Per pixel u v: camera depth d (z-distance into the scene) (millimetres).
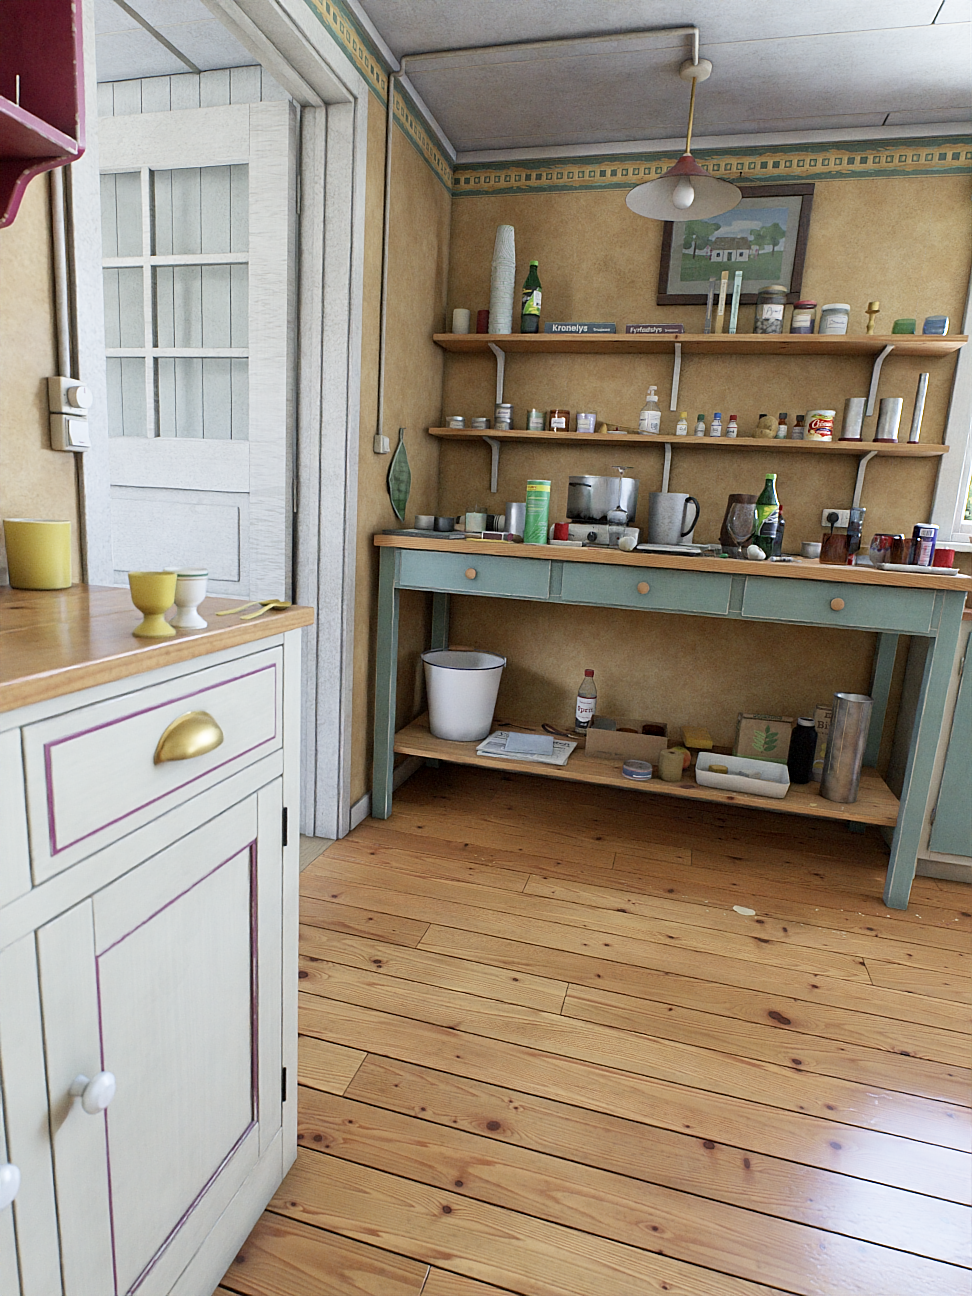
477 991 1576
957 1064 1436
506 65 2016
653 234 2429
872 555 2066
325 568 2084
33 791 592
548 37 1883
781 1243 1058
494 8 1783
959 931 1919
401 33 1901
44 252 1046
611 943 1780
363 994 1545
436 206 2452
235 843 888
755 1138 1238
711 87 2061
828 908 1999
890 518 2390
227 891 894
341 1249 1015
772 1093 1339
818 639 2512
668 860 2226
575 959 1709
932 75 1938
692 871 2166
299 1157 1154
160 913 775
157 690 723
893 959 1778
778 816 2605
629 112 2218
